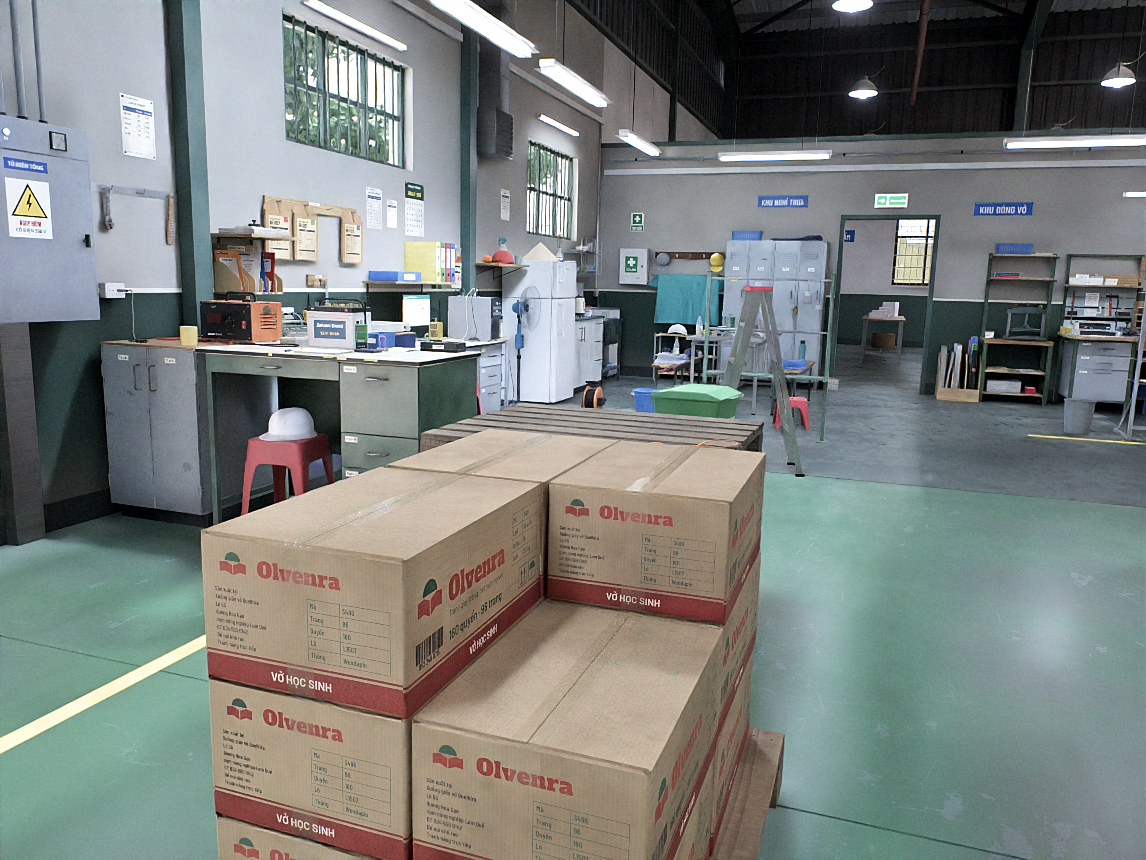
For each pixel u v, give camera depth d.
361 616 1.247
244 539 1.304
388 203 6.703
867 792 2.173
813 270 10.319
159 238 4.632
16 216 3.638
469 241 7.842
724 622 1.622
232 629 1.330
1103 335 9.131
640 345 11.642
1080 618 3.375
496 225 8.571
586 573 1.698
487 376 7.002
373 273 6.471
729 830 1.783
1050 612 3.431
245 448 4.464
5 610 3.187
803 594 3.562
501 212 8.649
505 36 5.145
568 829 1.184
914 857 1.928
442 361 3.868
